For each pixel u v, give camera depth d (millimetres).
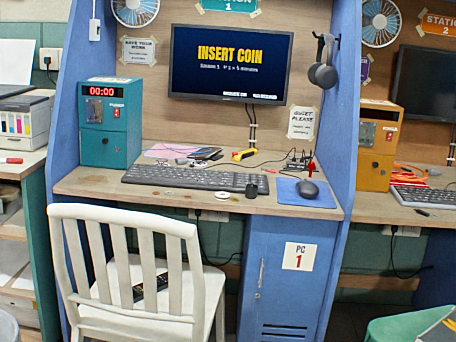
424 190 1234
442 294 1539
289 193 1191
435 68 1413
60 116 1128
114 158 1277
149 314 927
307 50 1513
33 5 1548
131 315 926
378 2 1296
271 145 1634
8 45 1546
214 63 1464
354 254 1787
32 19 1566
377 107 1176
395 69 1510
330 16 1469
